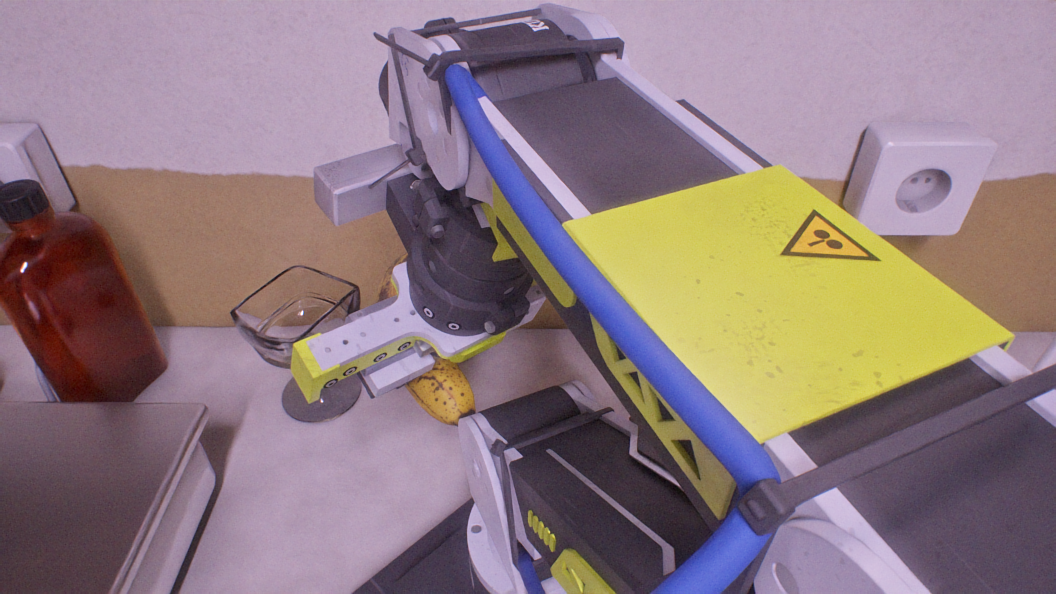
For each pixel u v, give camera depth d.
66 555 0.410
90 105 0.569
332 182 0.372
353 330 0.366
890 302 0.156
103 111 0.572
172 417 0.489
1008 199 0.607
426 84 0.258
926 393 0.141
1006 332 0.149
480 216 0.300
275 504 0.548
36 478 0.452
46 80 0.556
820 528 0.117
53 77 0.555
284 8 0.517
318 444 0.592
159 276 0.681
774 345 0.146
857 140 0.575
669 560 0.220
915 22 0.513
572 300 0.186
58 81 0.557
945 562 0.114
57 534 0.421
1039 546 0.116
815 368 0.141
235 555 0.515
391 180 0.387
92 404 0.499
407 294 0.387
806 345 0.146
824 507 0.119
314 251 0.658
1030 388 0.131
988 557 0.115
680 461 0.152
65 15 0.524
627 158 0.208
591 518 0.251
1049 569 0.113
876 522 0.120
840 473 0.113
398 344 0.382
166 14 0.522
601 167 0.204
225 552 0.517
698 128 0.217
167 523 0.466
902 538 0.117
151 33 0.531
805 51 0.528
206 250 0.660
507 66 0.244
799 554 0.122
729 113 0.562
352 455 0.583
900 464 0.128
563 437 0.338
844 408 0.135
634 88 0.240
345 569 0.506
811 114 0.561
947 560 0.114
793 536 0.122
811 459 0.129
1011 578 0.112
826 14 0.511
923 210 0.560
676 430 0.150
